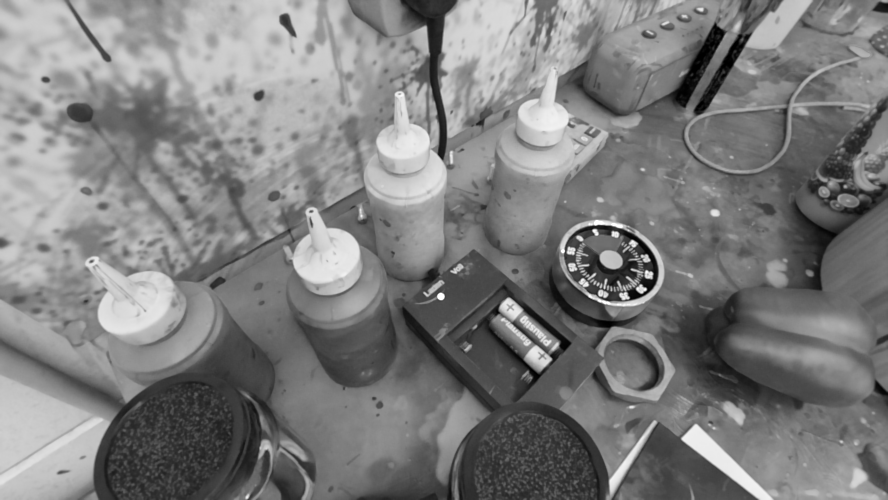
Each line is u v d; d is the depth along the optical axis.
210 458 0.171
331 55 0.306
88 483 0.439
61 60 0.211
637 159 0.461
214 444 0.174
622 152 0.467
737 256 0.389
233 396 0.183
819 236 0.403
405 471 0.285
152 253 0.312
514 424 0.179
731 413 0.309
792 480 0.284
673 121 0.499
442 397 0.314
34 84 0.210
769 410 0.310
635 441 0.298
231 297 0.360
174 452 0.172
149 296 0.209
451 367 0.315
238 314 0.351
